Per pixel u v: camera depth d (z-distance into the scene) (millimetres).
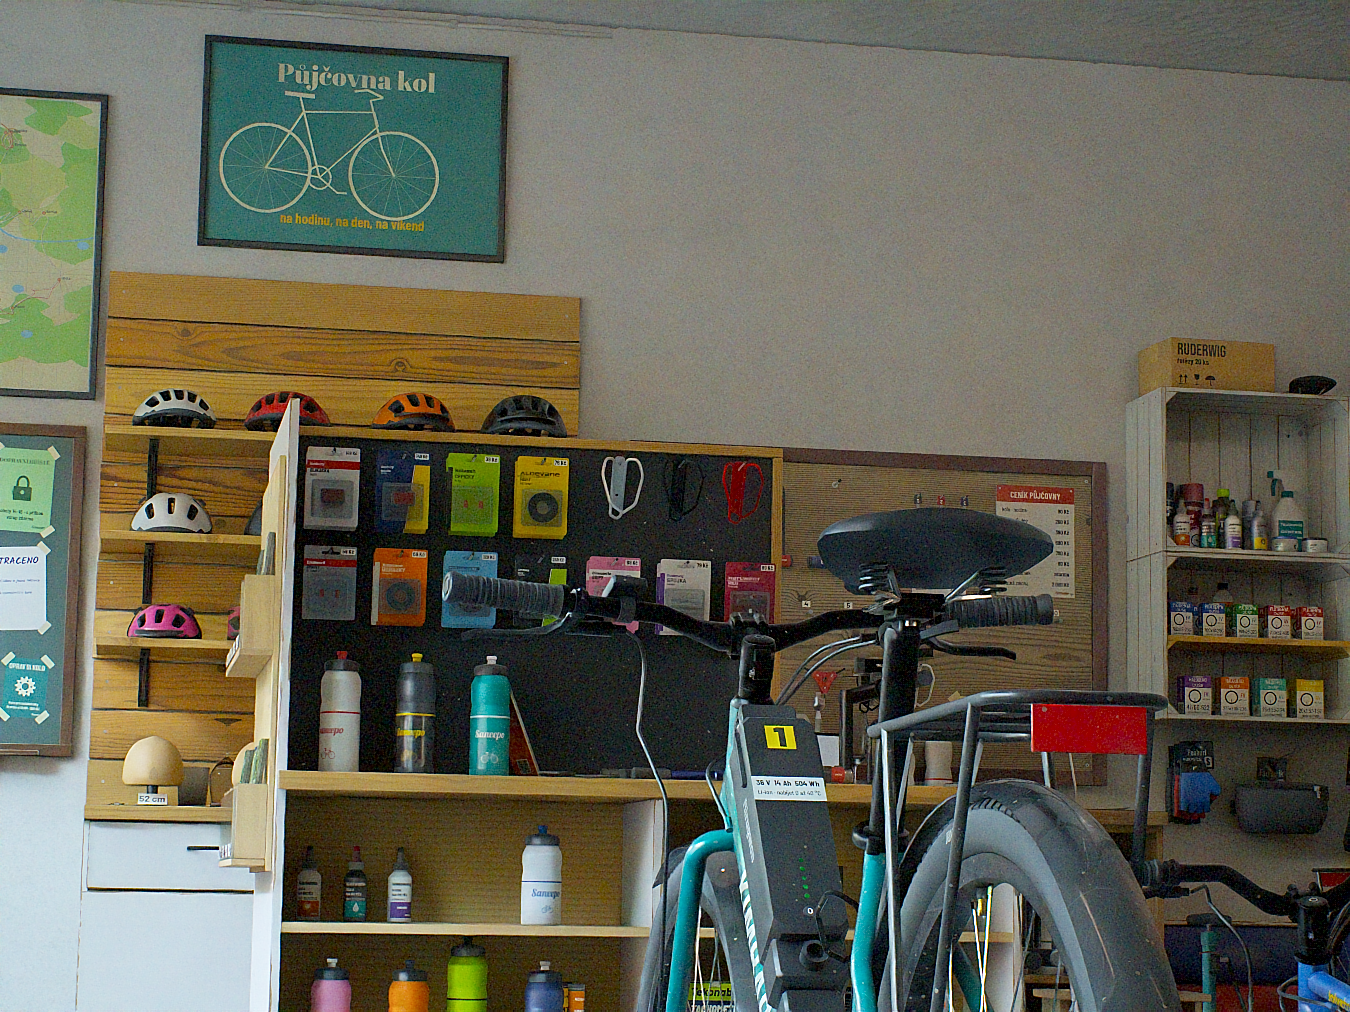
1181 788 7679
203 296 7431
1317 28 7673
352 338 7494
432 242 7576
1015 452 7827
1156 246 7984
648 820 5348
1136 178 7999
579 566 5656
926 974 2387
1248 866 7805
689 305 7701
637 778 5387
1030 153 7947
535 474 5577
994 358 7850
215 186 7482
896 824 2272
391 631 5567
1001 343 7859
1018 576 7756
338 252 7516
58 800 7216
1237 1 7460
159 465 7372
